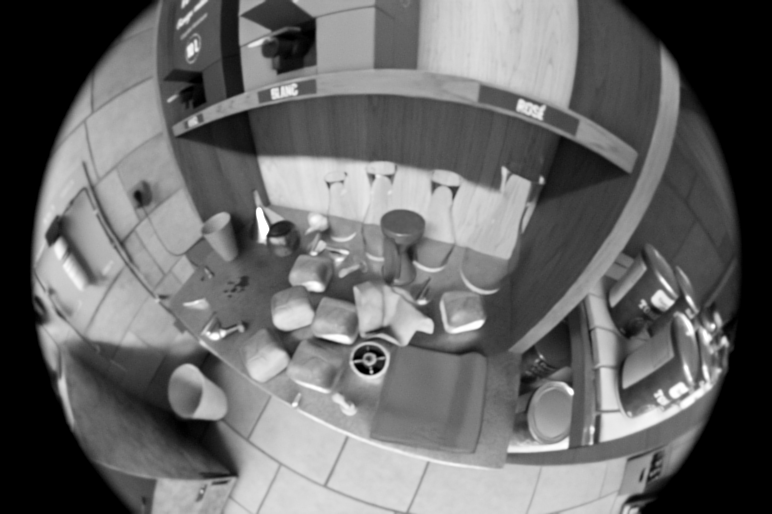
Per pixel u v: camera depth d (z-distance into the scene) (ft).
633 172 0.326
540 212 1.134
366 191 1.656
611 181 0.453
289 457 2.368
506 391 0.961
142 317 1.868
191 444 1.696
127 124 0.868
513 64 0.692
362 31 0.409
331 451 2.534
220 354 1.038
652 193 0.292
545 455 0.548
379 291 1.246
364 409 0.927
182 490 0.689
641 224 0.877
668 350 0.257
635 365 0.420
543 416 1.044
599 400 0.487
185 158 1.021
